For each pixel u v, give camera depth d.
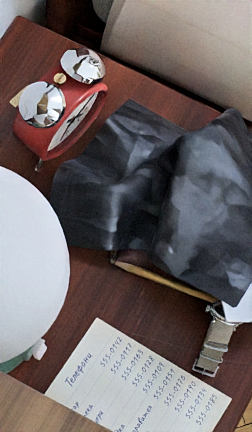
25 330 0.780
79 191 0.989
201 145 0.974
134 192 0.982
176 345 0.951
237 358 0.944
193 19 1.125
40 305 0.781
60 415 0.338
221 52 1.122
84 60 0.958
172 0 1.132
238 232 0.956
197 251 0.942
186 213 0.953
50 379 0.937
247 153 1.026
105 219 0.973
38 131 0.969
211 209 0.958
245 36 1.110
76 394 0.929
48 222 0.807
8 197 0.808
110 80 1.090
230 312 0.909
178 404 0.922
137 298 0.975
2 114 1.071
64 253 0.808
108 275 0.986
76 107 0.961
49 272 0.788
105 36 1.183
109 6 1.185
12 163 1.044
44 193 1.028
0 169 0.832
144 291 0.978
